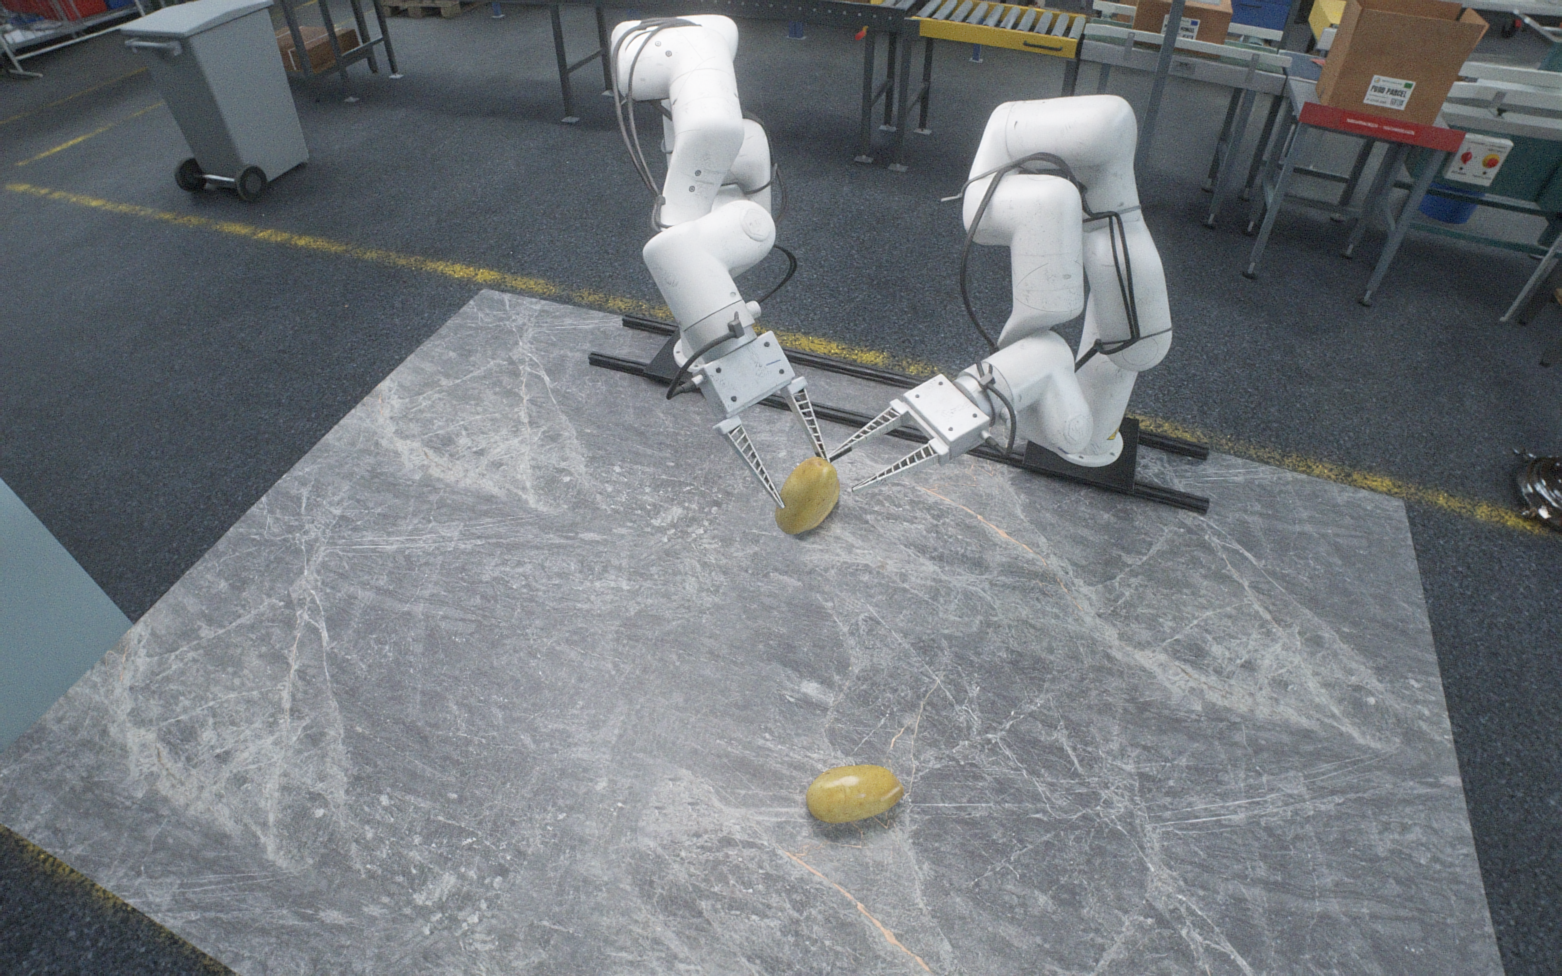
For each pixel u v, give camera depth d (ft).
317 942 2.721
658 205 3.261
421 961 2.692
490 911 2.828
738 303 2.957
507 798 3.144
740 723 3.386
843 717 3.399
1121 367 3.669
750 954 2.734
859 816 3.004
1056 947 2.718
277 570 3.959
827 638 3.678
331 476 4.436
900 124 13.119
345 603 3.817
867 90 13.048
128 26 11.985
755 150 4.085
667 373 4.888
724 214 2.990
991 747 3.285
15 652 6.074
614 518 4.199
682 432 4.650
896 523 4.155
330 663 3.576
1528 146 9.713
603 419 4.738
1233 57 11.057
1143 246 3.289
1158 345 3.531
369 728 3.349
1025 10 12.604
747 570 3.956
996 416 3.207
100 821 3.008
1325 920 2.719
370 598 3.840
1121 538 4.060
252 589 3.871
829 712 3.417
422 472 4.450
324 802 3.106
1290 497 4.240
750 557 4.012
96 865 2.884
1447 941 2.644
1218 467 4.410
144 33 11.849
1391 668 3.462
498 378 5.026
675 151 3.193
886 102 14.548
